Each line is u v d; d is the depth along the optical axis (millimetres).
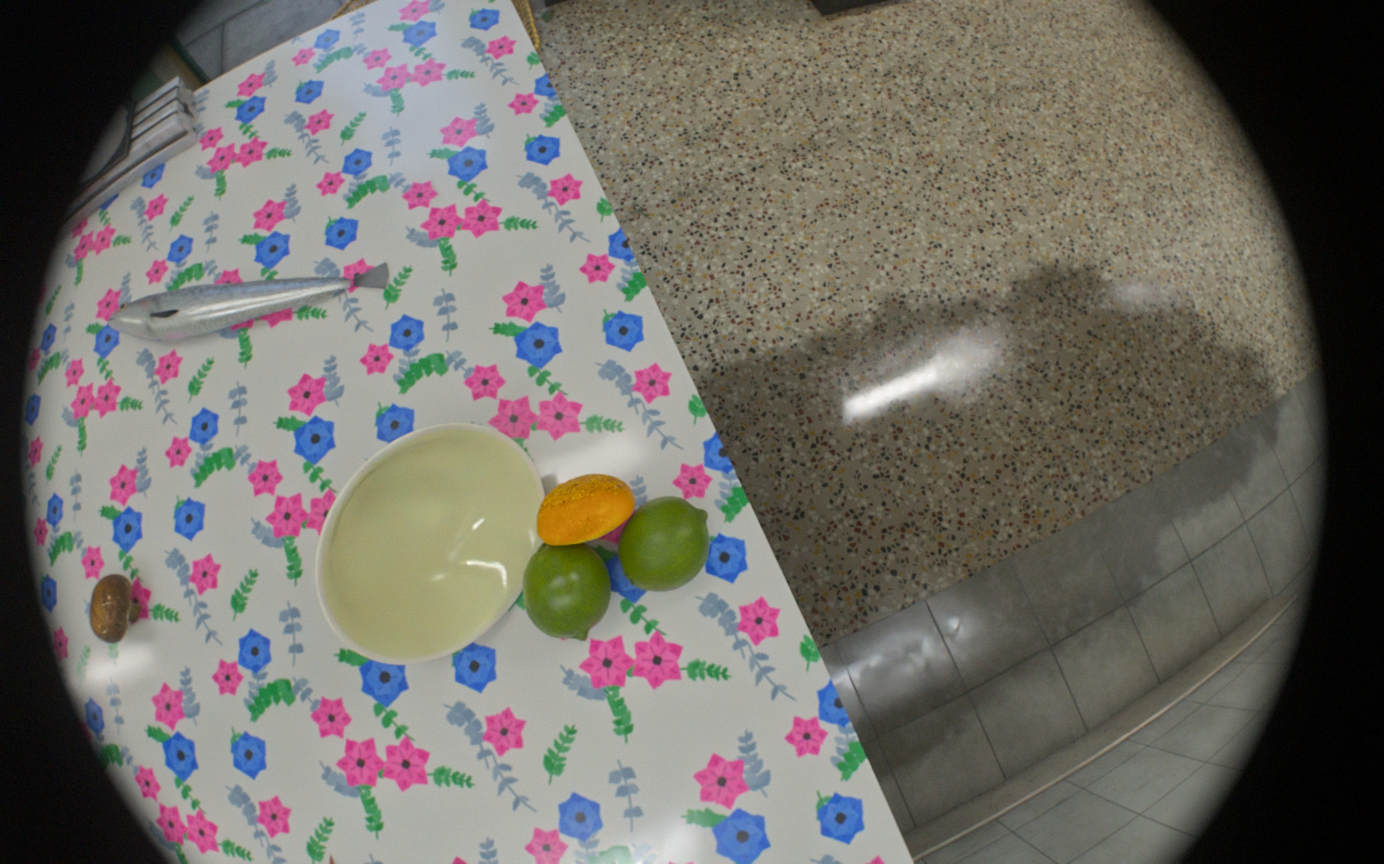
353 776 397
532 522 425
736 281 1258
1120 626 1068
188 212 518
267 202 516
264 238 506
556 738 403
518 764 399
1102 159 1328
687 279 1262
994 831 881
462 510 424
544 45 1435
